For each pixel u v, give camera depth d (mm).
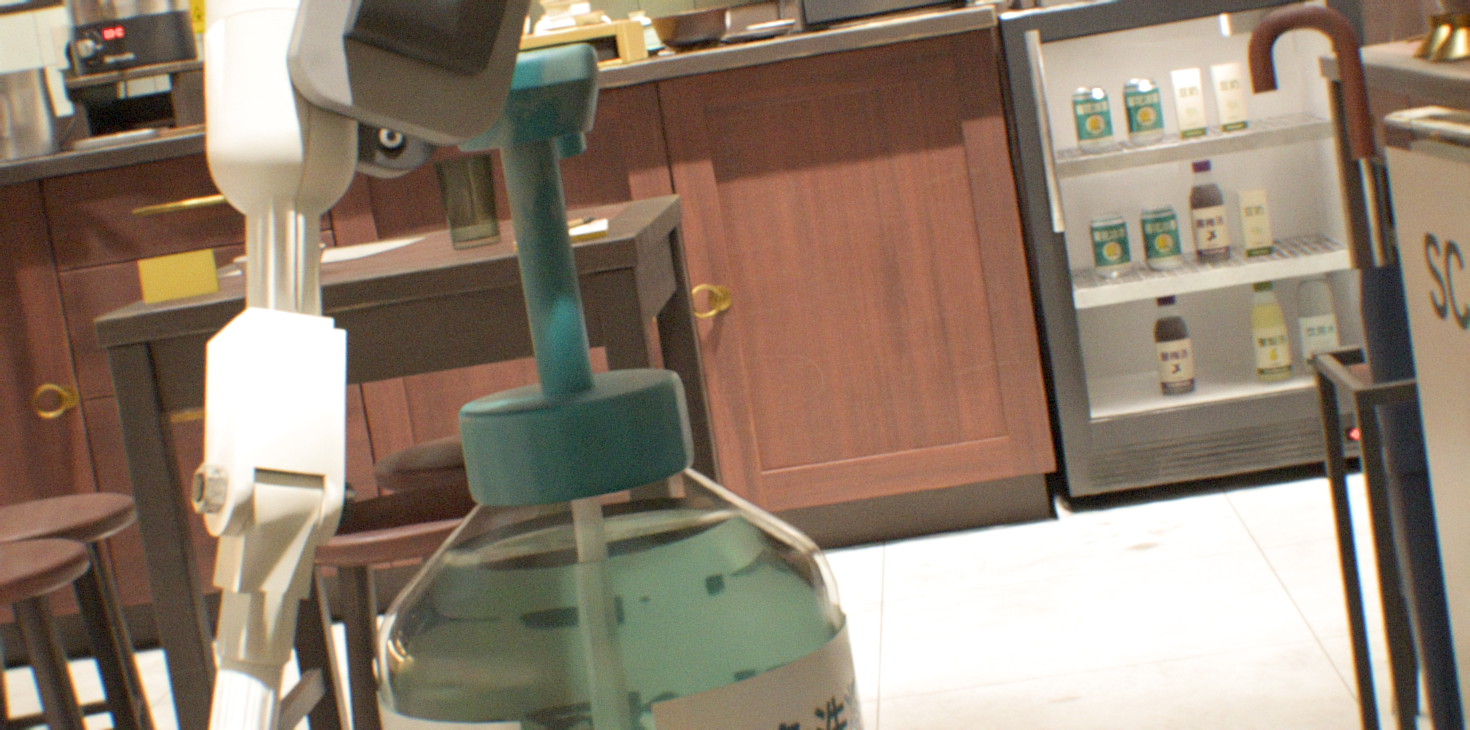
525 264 403
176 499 3059
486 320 3015
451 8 267
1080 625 3934
